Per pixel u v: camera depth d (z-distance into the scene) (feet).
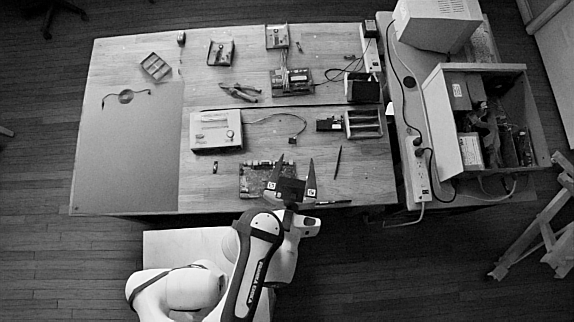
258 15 7.700
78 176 4.042
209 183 4.033
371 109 4.151
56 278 6.025
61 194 6.492
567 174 6.645
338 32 4.643
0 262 6.094
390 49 4.422
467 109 3.587
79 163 4.090
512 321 5.830
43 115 6.991
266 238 2.034
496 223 6.356
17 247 6.180
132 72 4.463
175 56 4.530
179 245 3.844
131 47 4.580
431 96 4.003
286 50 4.522
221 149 4.007
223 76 4.437
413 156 3.885
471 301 5.943
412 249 6.227
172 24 7.640
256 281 1.936
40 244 6.203
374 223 6.028
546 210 5.839
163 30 7.593
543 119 7.006
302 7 7.771
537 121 3.555
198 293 2.524
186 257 3.807
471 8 3.628
